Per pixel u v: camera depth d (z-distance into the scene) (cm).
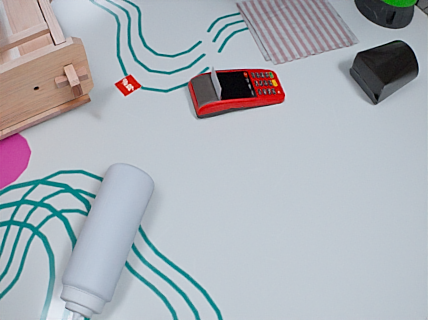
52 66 75.6
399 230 78.9
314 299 72.6
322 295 73.0
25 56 72.2
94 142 84.5
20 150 83.0
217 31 98.8
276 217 79.2
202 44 96.8
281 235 77.7
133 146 84.5
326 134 87.7
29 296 70.4
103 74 92.0
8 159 82.0
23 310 69.2
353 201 81.3
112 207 69.9
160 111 88.4
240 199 80.5
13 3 78.3
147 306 71.0
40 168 81.5
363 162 85.2
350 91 93.0
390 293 73.3
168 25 99.1
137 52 95.1
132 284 72.6
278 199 80.9
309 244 77.1
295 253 76.3
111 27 98.3
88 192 79.8
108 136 85.3
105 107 88.3
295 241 77.3
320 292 73.2
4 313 68.6
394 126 89.5
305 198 81.2
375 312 71.7
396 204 81.3
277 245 76.9
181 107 89.0
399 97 93.1
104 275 65.8
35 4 78.1
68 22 98.8
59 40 74.0
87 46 95.5
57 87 80.5
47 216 77.2
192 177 82.1
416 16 105.8
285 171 83.5
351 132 88.2
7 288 70.7
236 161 84.0
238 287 73.2
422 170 84.9
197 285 73.1
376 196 81.9
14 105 78.2
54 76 77.8
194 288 72.8
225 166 83.4
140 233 76.8
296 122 88.6
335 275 74.7
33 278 71.9
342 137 87.5
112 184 72.0
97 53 94.6
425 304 72.4
